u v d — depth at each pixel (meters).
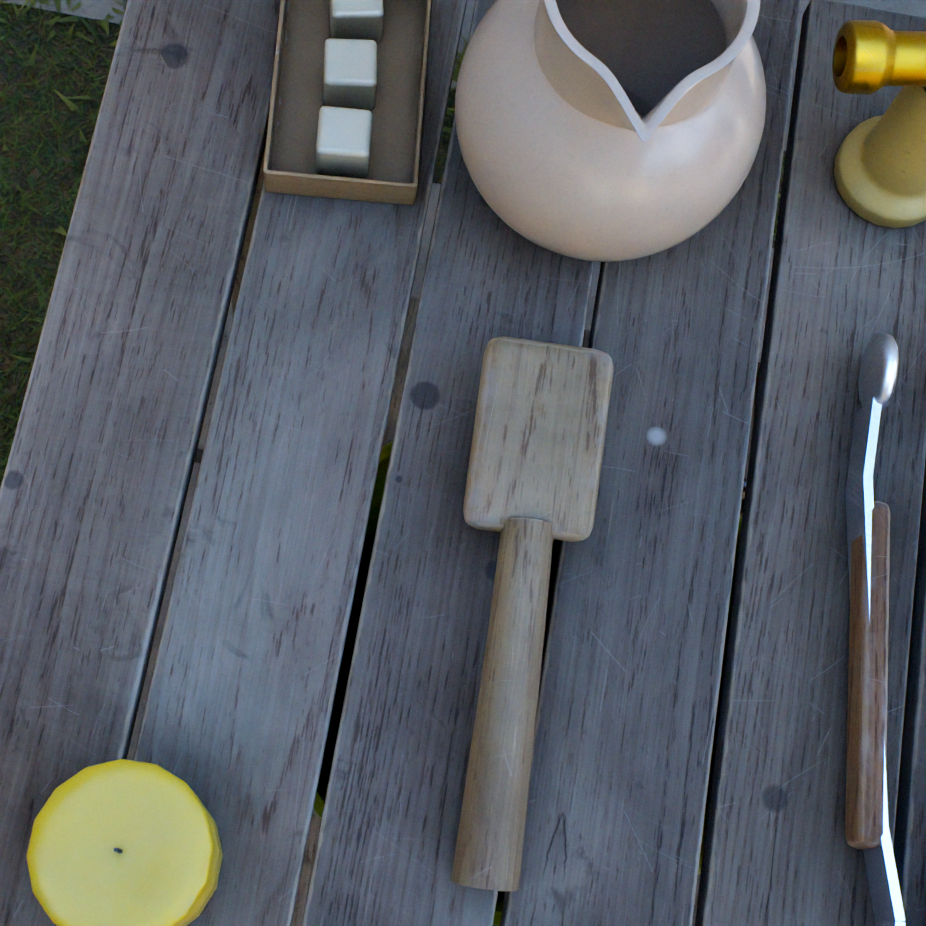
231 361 0.769
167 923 0.619
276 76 0.789
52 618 0.726
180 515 0.756
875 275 0.808
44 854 0.621
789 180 0.822
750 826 0.725
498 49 0.699
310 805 0.713
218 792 0.711
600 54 0.800
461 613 0.742
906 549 0.768
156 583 0.735
